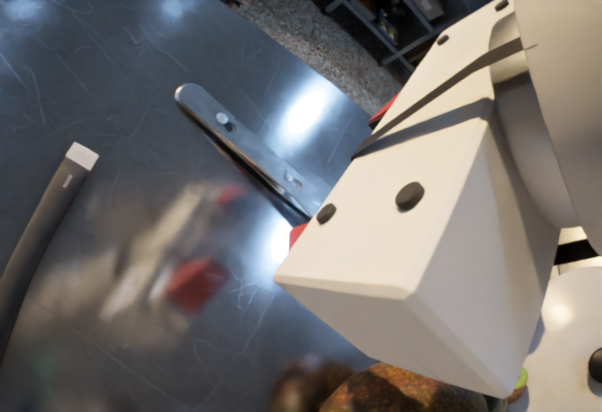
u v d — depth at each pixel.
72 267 0.114
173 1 0.179
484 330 0.055
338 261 0.067
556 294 0.367
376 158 0.091
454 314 0.051
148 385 0.121
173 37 0.173
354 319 0.072
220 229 0.165
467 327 0.052
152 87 0.157
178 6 0.181
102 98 0.138
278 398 0.160
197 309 0.146
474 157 0.058
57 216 0.109
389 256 0.055
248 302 0.164
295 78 0.238
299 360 0.175
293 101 0.229
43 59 0.120
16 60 0.111
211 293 0.152
